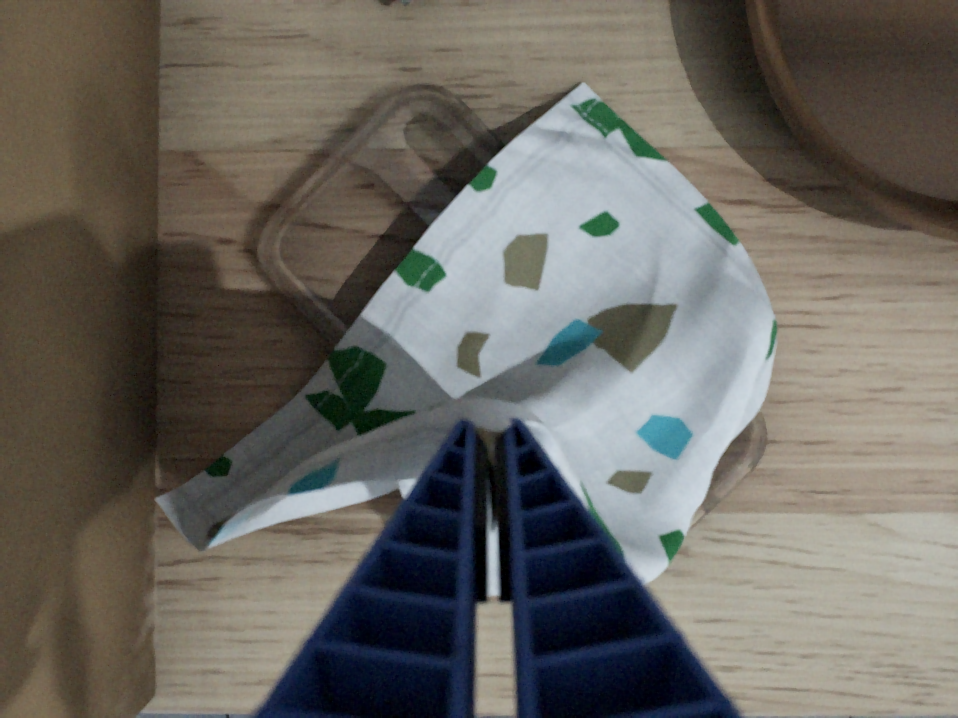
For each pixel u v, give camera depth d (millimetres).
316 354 217
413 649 91
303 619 222
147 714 1052
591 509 162
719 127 212
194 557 221
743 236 213
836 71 205
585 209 202
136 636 209
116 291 192
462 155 213
